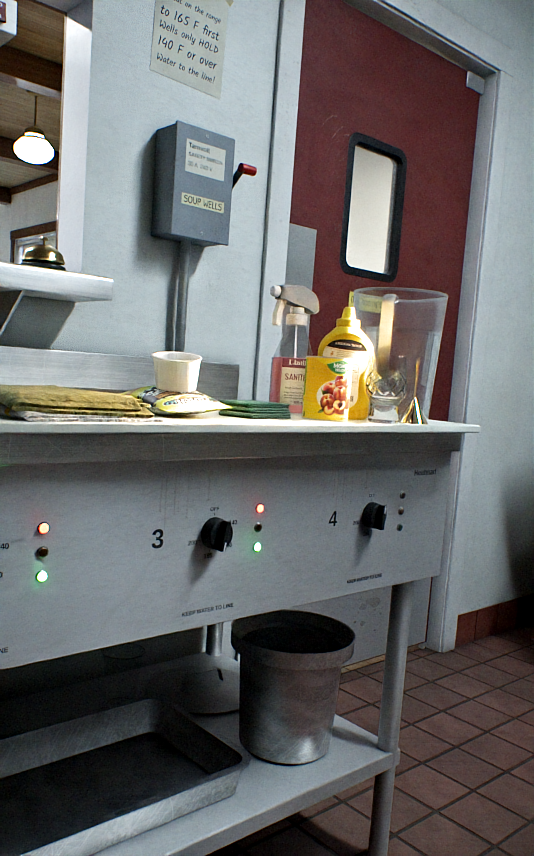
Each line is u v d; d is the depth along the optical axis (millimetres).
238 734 1510
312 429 1087
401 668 1464
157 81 1680
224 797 1274
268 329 1972
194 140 1659
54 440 866
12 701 1584
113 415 882
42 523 888
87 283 1468
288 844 1555
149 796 1270
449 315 2585
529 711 2287
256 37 1844
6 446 829
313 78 2041
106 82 1600
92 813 1211
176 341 1764
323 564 1230
